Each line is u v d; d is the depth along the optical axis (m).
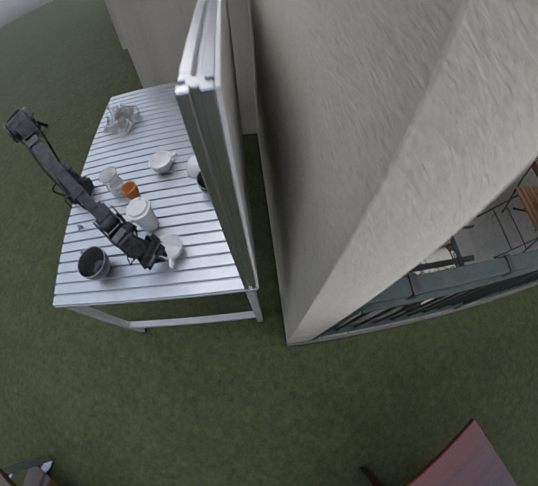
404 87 0.117
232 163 0.323
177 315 1.581
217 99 0.236
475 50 0.077
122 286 0.850
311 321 0.731
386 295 0.602
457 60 0.083
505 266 0.616
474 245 1.723
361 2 0.130
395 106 0.131
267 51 0.675
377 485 0.903
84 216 0.983
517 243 1.715
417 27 0.090
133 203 0.842
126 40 1.285
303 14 0.260
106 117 1.281
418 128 0.122
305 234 0.494
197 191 1.008
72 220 0.977
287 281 1.003
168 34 1.322
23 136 0.509
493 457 0.571
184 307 1.603
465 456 0.592
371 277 0.381
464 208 0.211
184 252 0.899
